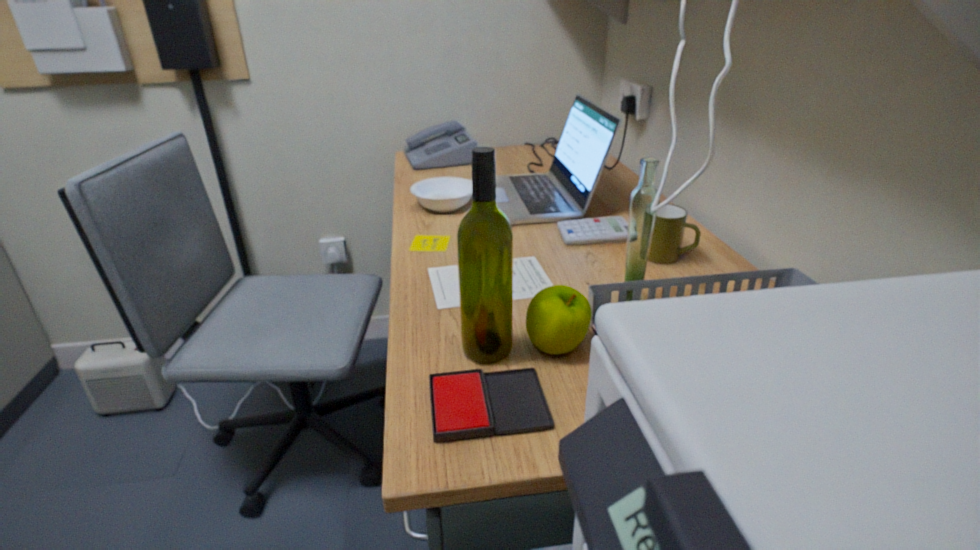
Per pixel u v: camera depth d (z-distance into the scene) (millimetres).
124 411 1712
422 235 1136
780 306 363
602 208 1261
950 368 302
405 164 1608
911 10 668
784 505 224
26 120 1565
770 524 217
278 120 1663
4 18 1433
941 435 257
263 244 1846
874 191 744
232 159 1699
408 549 1294
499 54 1665
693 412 274
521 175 1442
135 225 1148
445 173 1522
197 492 1452
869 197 753
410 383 710
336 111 1675
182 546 1311
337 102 1663
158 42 1447
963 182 622
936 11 518
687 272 972
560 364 741
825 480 235
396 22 1582
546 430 631
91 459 1563
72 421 1704
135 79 1544
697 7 1153
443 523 584
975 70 599
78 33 1420
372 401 1763
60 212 1700
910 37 673
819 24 818
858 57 753
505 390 690
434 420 642
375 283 1550
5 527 1366
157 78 1551
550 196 1292
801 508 223
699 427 265
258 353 1240
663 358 314
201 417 1711
